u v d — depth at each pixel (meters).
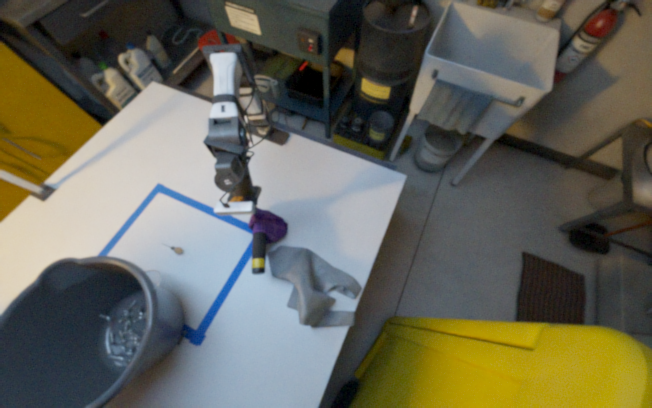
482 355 0.464
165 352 0.672
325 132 1.932
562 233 1.706
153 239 0.871
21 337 0.570
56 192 0.935
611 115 1.527
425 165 1.816
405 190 1.813
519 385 0.368
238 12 1.358
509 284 1.559
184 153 1.020
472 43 1.403
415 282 1.550
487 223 1.723
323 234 0.893
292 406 0.689
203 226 0.895
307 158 1.024
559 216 1.757
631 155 1.415
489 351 0.454
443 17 1.234
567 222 1.740
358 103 1.796
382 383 0.938
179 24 2.214
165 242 0.868
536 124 1.767
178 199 0.935
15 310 0.559
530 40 1.288
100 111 1.790
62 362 0.625
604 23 1.135
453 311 1.487
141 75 1.752
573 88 1.492
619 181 1.598
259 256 0.725
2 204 1.342
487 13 1.272
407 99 1.976
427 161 1.768
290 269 0.761
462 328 0.597
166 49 2.076
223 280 0.821
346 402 1.134
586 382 0.274
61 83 1.729
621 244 1.578
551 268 1.599
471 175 1.879
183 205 0.926
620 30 1.210
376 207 0.941
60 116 1.416
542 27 1.229
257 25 1.377
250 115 0.885
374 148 1.796
